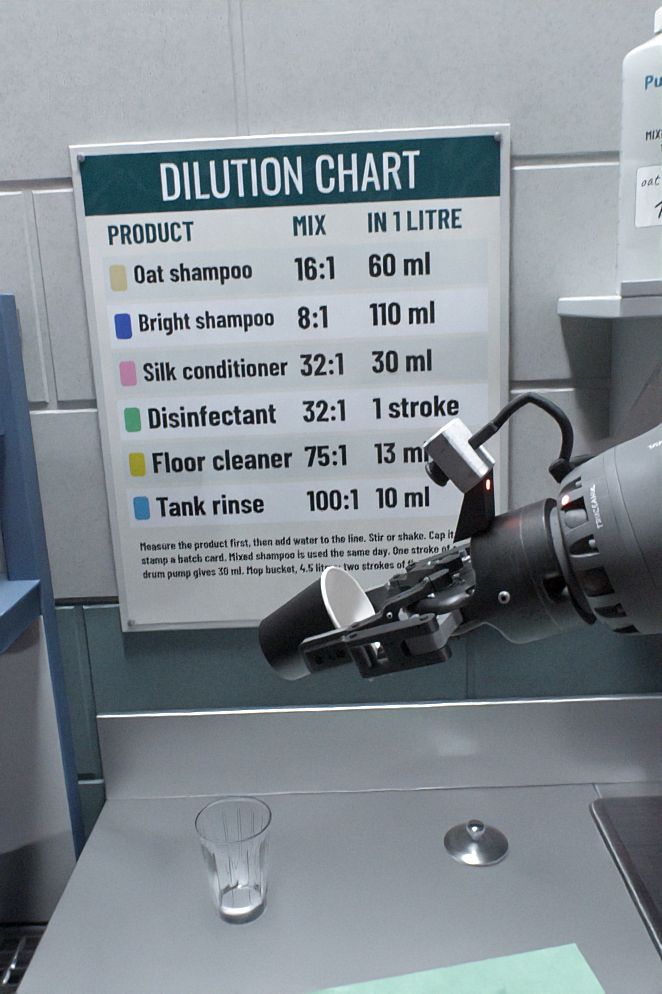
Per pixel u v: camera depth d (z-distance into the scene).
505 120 0.806
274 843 0.878
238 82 0.803
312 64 0.796
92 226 0.826
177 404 0.867
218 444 0.877
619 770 0.953
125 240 0.829
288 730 0.946
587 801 0.926
